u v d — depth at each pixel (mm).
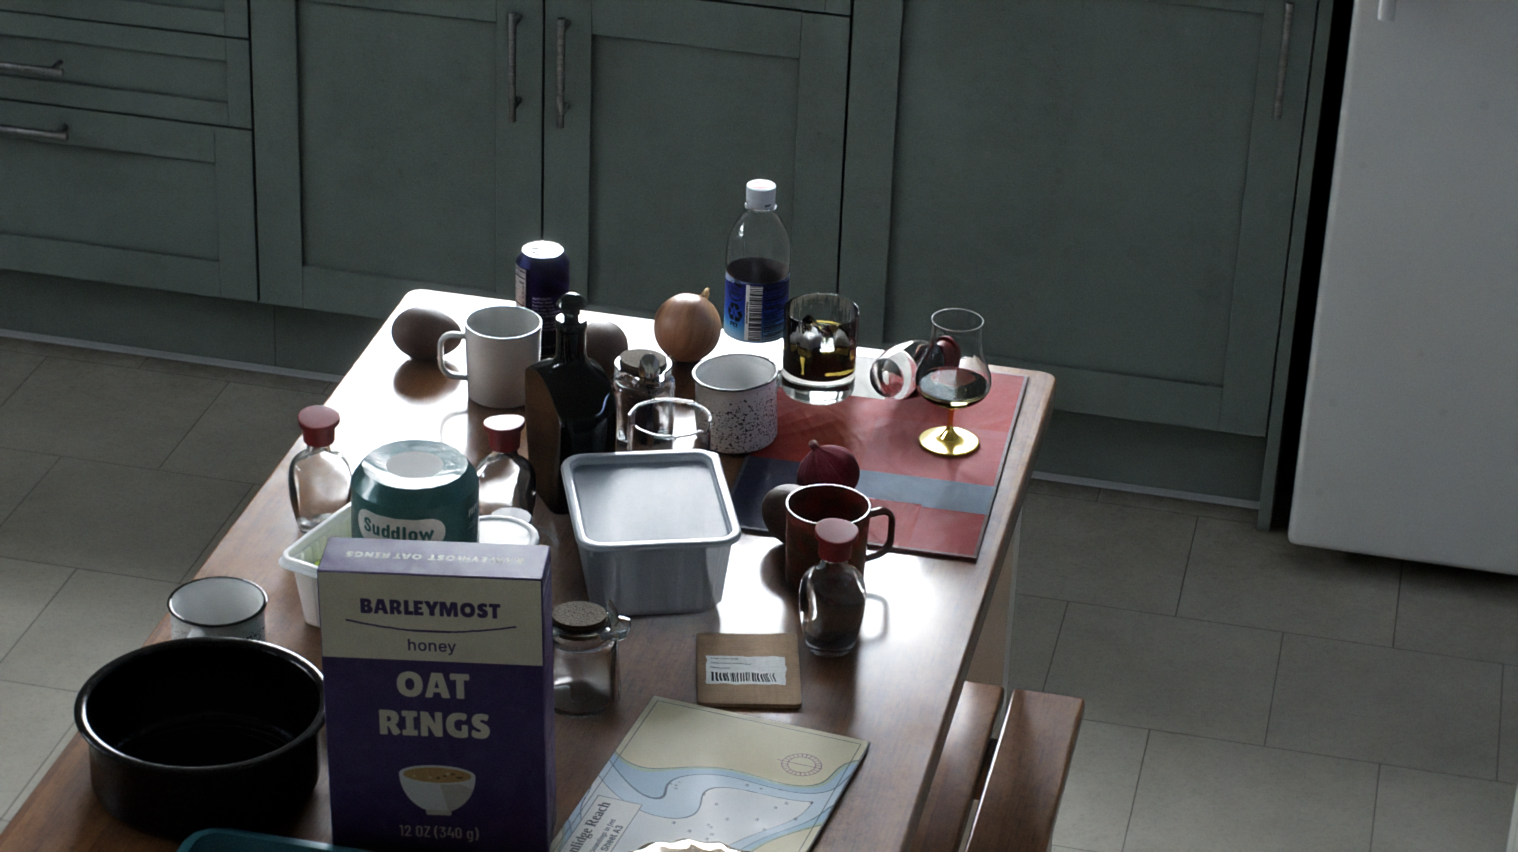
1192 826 4332
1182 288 4895
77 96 5147
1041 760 3627
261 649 3059
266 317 5322
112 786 2928
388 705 2862
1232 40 4713
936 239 4946
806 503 3364
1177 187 4828
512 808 2901
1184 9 4708
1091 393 4993
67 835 2931
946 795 3561
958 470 3575
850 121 4885
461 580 2801
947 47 4810
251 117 5098
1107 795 4388
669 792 3015
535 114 4990
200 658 3070
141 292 5353
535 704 2851
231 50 5054
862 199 4935
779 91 4897
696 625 3282
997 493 3541
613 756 3063
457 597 2809
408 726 2870
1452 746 4523
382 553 2832
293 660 3043
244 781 2907
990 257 4940
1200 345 4929
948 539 3443
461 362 3764
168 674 3066
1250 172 4785
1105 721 4546
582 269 5088
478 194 5079
